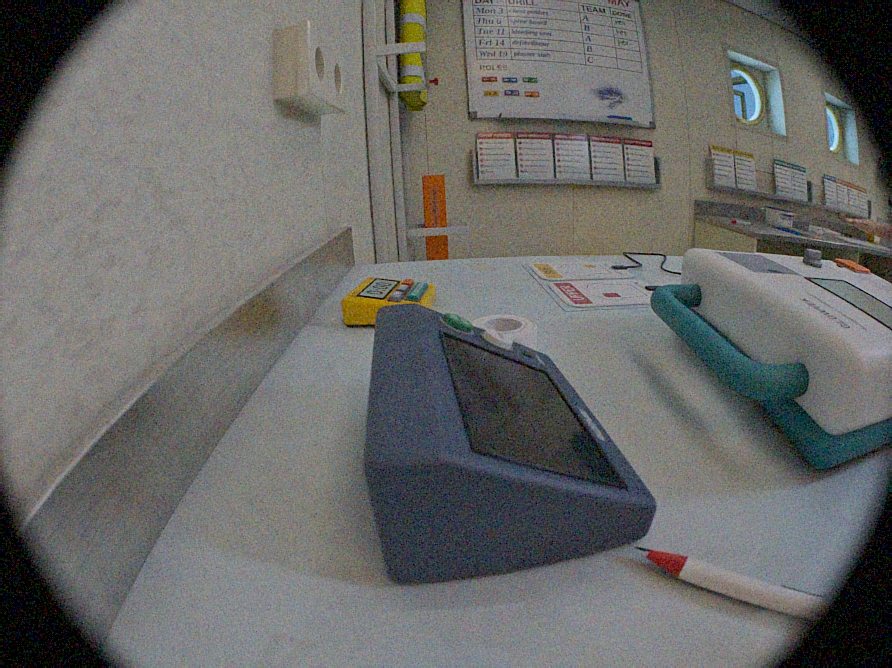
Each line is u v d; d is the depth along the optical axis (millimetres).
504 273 544
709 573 111
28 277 96
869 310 163
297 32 311
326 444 222
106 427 126
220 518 164
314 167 486
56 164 103
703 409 225
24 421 90
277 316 329
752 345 215
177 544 144
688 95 1540
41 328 104
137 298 173
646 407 236
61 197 110
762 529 130
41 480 88
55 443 106
